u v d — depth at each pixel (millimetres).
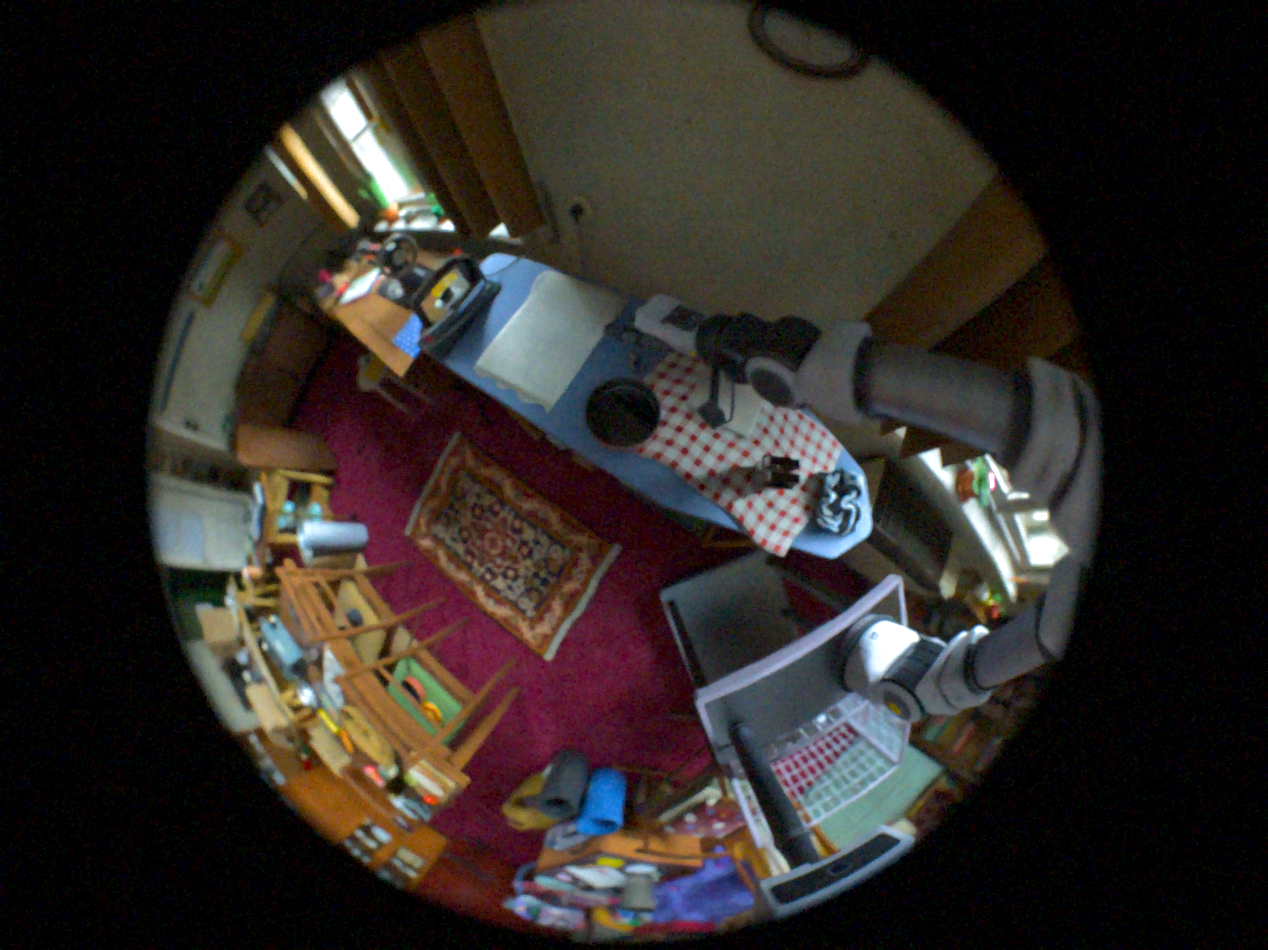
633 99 194
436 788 340
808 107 98
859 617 376
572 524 1286
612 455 469
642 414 468
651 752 1014
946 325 120
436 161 197
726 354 246
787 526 427
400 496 1372
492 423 1422
